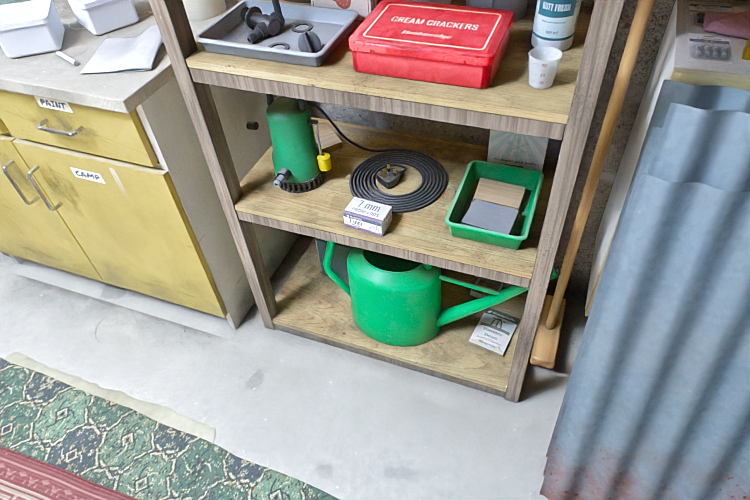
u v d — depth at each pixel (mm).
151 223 1348
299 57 952
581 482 1200
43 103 1167
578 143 837
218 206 1411
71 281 1818
